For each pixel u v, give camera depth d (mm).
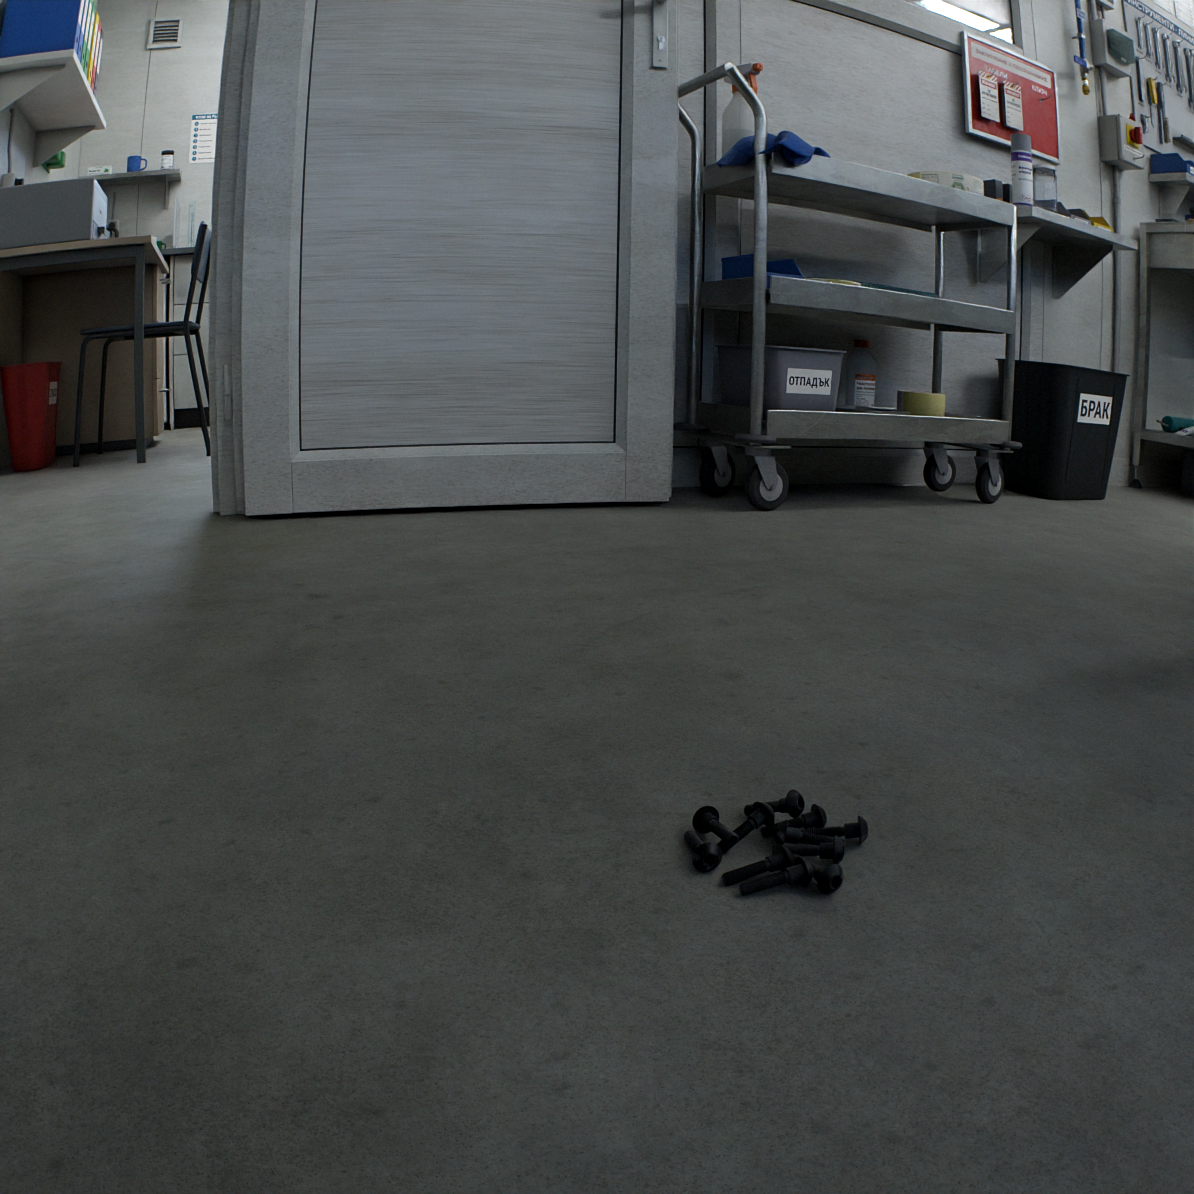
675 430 2103
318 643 960
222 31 4227
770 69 1963
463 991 426
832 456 2261
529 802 628
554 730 753
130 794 601
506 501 1786
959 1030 388
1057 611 1145
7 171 2638
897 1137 324
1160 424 2793
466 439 1758
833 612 1119
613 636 1008
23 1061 328
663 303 1763
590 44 1608
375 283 1637
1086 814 594
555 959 455
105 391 3151
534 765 687
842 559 1424
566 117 1639
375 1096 348
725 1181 307
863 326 2234
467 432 1755
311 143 1533
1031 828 580
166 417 4202
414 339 1684
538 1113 345
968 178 1846
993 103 2171
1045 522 1882
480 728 753
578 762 694
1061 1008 393
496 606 1118
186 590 1167
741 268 1799
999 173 2298
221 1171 293
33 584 1188
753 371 1739
